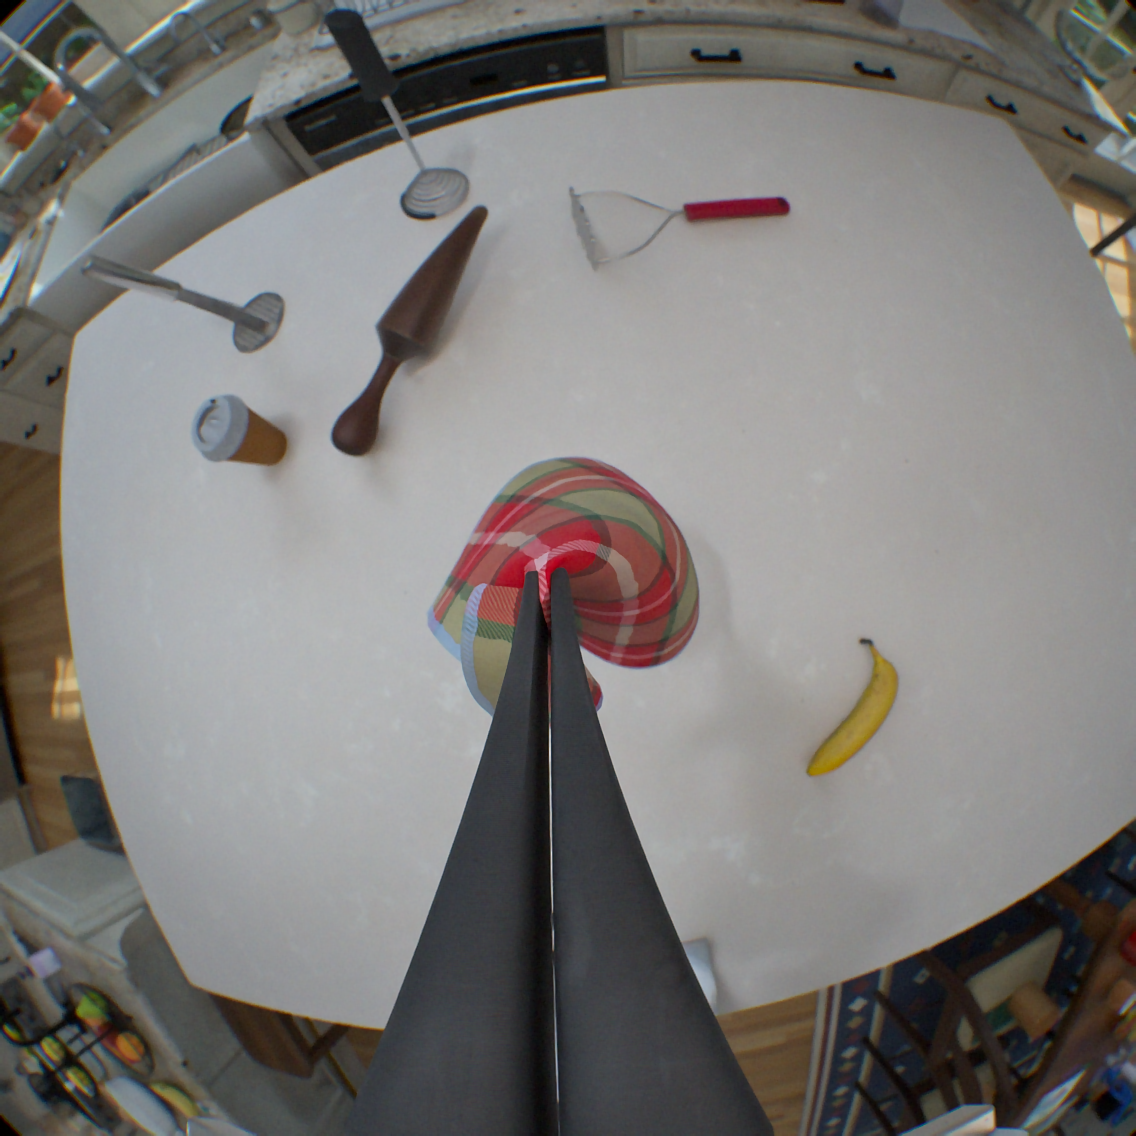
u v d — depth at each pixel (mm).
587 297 561
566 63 651
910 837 510
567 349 562
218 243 620
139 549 614
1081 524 495
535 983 57
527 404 564
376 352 583
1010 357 510
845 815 521
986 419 514
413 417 576
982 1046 615
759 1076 1323
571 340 562
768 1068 1322
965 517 515
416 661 568
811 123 540
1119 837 803
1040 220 499
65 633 1639
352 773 573
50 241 704
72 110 499
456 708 563
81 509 633
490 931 59
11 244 696
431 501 571
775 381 540
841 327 534
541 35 595
